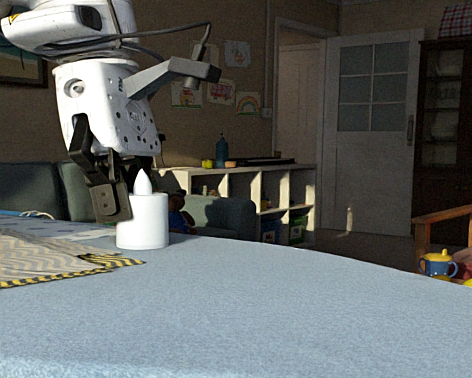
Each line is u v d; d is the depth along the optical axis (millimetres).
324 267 536
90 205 3414
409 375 301
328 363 314
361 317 392
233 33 4726
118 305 413
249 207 3458
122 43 593
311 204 5012
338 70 5756
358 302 426
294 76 6738
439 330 370
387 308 413
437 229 5178
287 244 4770
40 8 608
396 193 5544
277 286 467
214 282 478
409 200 5470
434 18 5439
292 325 373
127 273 506
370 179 5671
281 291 453
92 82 587
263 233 4589
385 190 5599
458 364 317
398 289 464
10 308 407
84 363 314
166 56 4204
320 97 5913
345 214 5824
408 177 5459
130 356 321
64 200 3326
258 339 348
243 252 599
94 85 587
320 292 451
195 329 364
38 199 3167
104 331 360
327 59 5861
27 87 3421
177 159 4357
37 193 3172
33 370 314
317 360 318
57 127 3582
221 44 4629
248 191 4487
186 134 4409
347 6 5832
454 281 2199
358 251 4849
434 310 411
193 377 300
